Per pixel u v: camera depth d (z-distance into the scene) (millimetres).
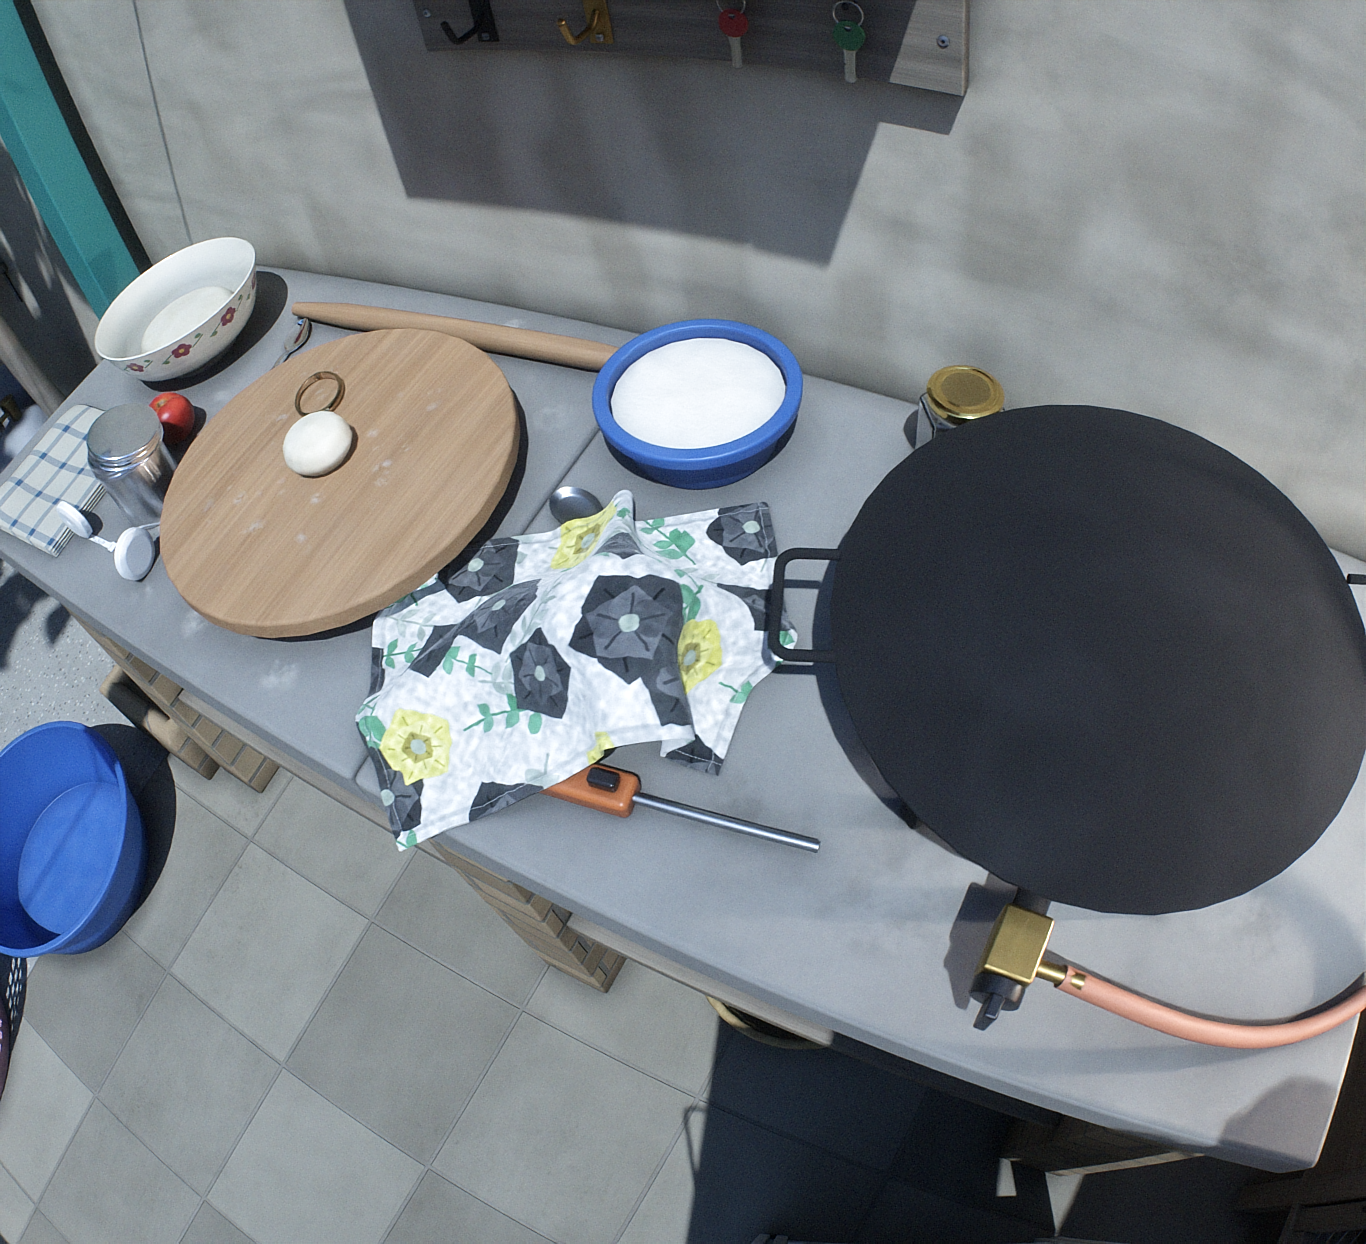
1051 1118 882
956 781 533
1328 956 530
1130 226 624
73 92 1072
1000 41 559
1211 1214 993
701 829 671
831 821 661
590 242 925
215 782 1648
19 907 1515
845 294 829
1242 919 563
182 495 872
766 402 827
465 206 960
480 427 857
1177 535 573
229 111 983
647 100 750
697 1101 1244
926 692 562
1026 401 819
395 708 717
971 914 606
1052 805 508
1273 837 477
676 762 701
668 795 690
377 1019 1363
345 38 819
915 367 856
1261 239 564
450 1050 1325
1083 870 492
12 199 1428
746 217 810
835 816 663
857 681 587
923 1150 1153
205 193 1146
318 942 1447
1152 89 525
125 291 1079
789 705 719
